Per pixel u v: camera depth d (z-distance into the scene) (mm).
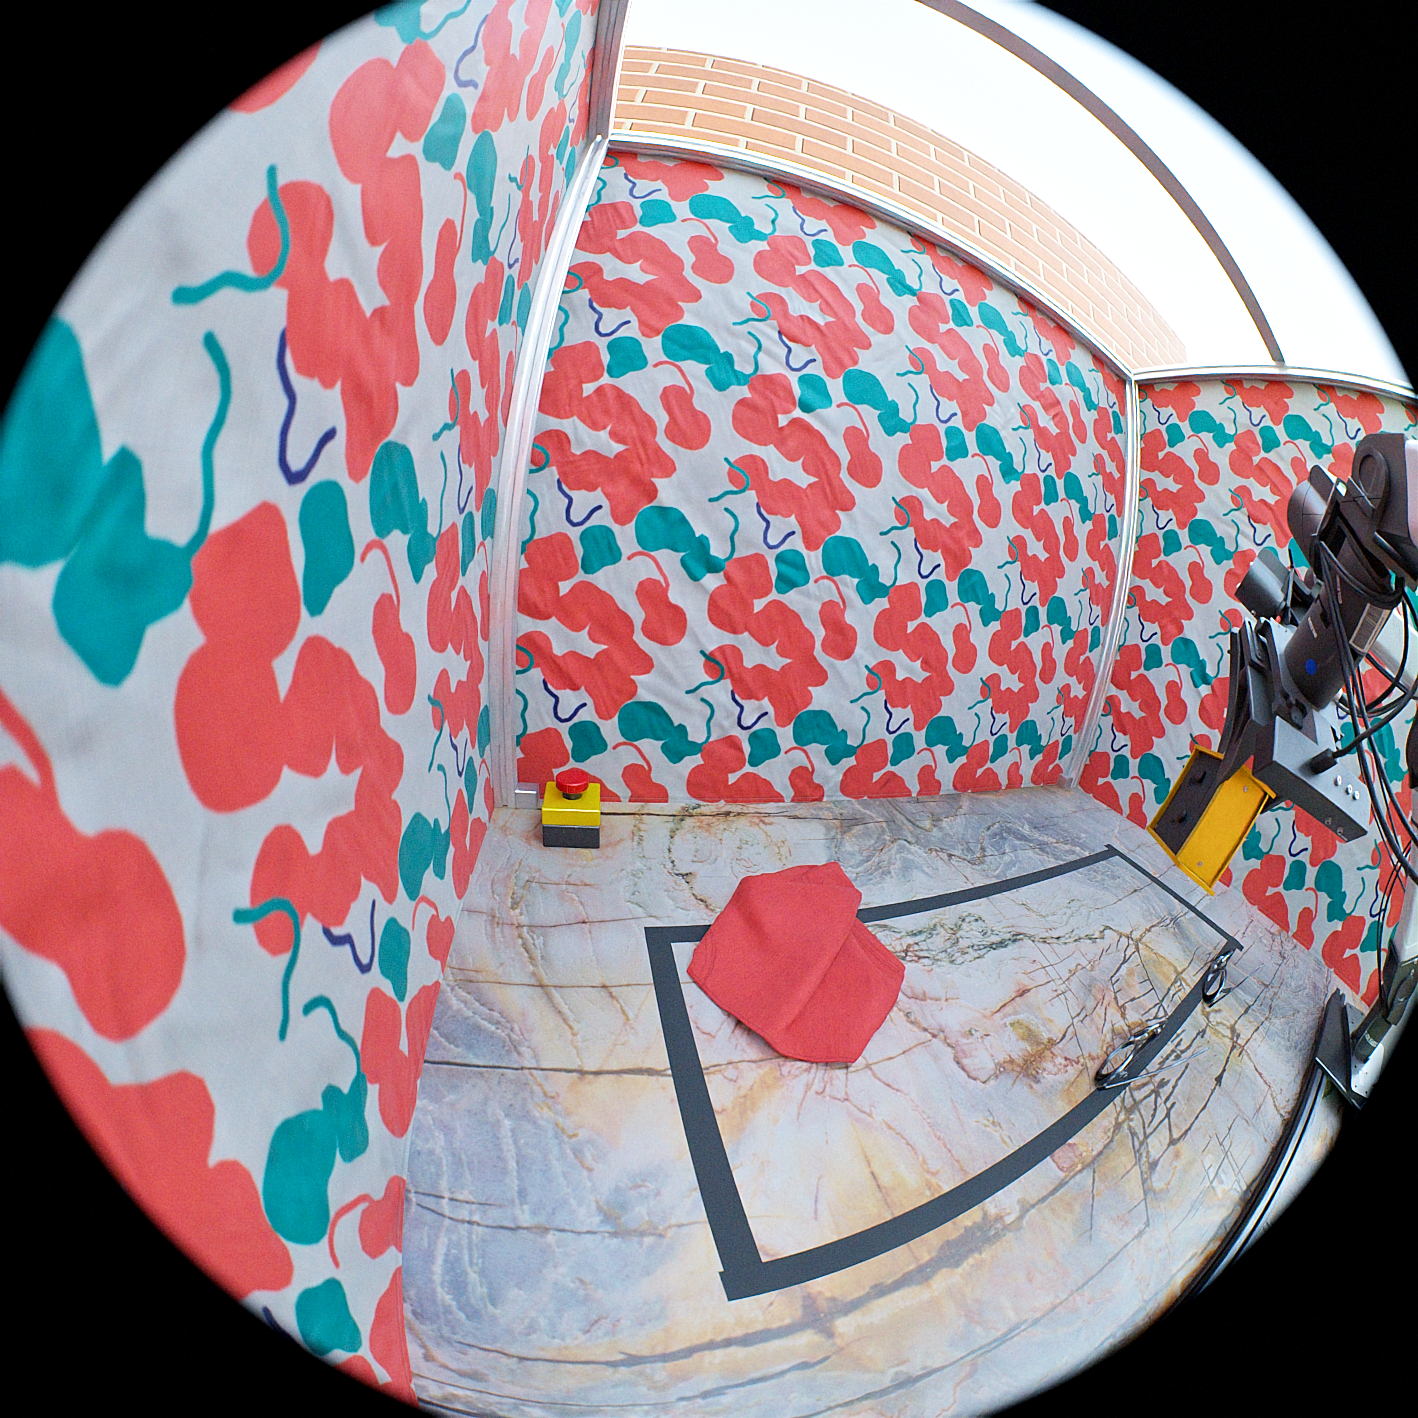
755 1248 140
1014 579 685
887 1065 282
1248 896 392
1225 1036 189
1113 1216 85
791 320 487
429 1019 260
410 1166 145
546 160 228
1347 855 188
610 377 471
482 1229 122
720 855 556
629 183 366
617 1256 127
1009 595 692
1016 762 819
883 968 384
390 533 222
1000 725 774
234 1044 66
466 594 402
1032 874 545
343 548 172
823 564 605
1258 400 302
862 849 598
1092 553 715
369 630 213
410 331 171
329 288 90
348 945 170
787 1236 148
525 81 97
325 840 165
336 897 168
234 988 78
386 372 165
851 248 456
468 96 70
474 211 169
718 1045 300
